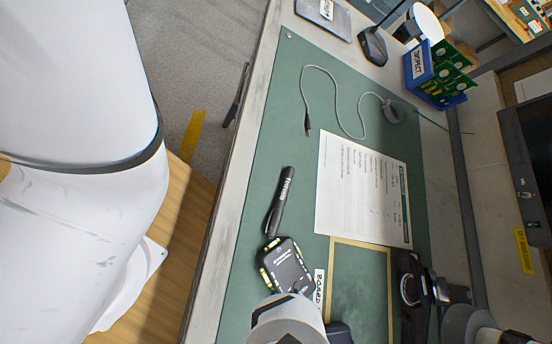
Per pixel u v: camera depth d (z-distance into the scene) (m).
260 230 0.333
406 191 0.517
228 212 0.322
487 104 0.672
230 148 0.350
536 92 0.603
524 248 0.517
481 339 0.221
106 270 0.120
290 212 0.364
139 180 0.096
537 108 0.450
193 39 1.395
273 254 0.306
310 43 0.499
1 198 0.101
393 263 0.440
